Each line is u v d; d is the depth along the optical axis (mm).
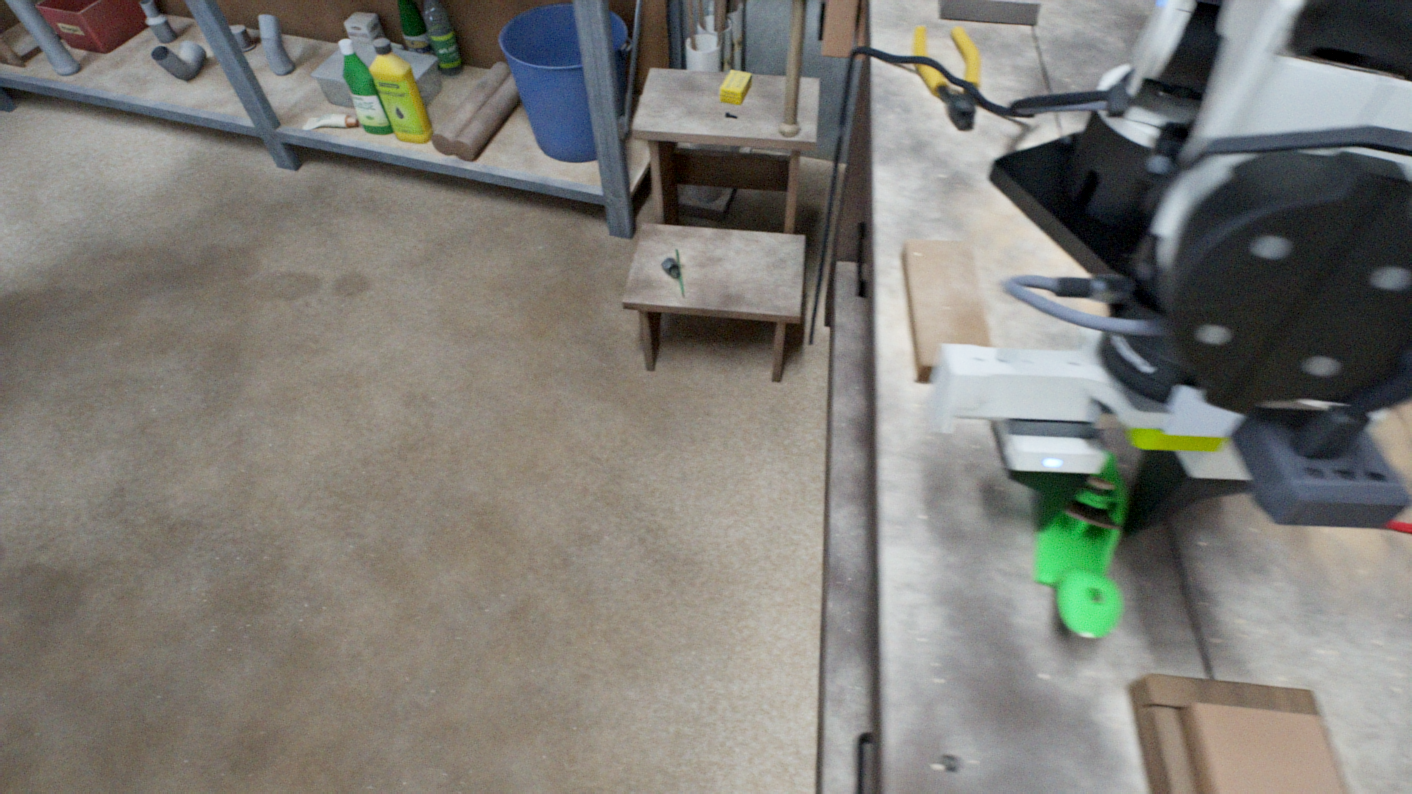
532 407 1532
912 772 322
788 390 1561
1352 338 199
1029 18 700
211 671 1212
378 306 1701
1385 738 330
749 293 1421
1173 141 256
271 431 1495
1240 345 212
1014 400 315
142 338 1641
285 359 1607
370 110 1836
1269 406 246
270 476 1432
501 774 1123
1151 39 432
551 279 1755
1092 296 291
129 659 1223
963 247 495
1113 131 476
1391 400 200
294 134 1890
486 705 1182
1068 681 345
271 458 1457
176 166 2007
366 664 1220
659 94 1428
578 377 1580
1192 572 377
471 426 1504
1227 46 228
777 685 1202
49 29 1972
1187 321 214
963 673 347
